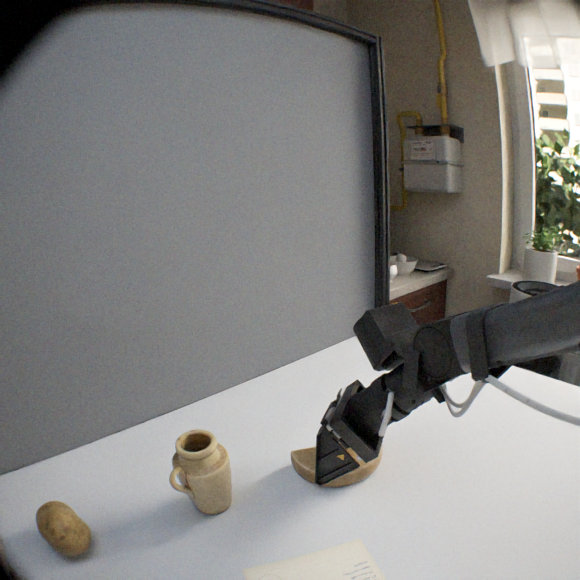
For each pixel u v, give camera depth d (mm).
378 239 980
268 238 757
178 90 532
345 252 922
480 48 1177
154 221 580
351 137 845
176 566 352
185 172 595
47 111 377
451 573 342
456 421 635
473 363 327
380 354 449
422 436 603
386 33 1493
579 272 1238
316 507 465
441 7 1230
